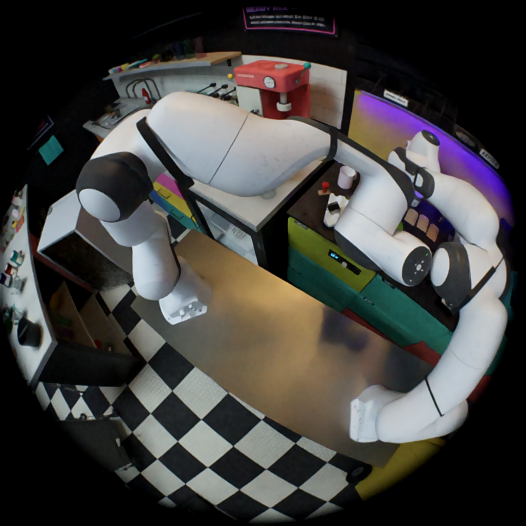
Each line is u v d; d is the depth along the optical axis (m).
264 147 0.230
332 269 0.976
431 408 0.268
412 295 0.686
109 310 1.755
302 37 0.571
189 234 0.986
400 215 0.319
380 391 0.573
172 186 1.250
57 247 1.136
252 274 0.877
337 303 1.225
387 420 0.321
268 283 0.855
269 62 0.636
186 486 1.063
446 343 0.682
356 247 0.340
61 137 1.673
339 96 0.743
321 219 0.849
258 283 0.859
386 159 0.854
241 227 1.025
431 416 0.262
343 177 0.851
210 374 0.734
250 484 1.070
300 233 0.935
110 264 1.515
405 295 0.731
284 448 1.195
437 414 0.255
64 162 1.922
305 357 0.729
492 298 0.225
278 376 0.712
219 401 1.388
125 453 1.084
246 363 0.741
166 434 1.282
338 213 0.812
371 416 0.521
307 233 0.896
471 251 0.269
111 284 1.770
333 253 0.868
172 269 0.539
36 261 1.084
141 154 0.225
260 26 0.590
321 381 0.687
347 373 0.686
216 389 1.427
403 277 0.311
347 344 0.729
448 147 0.564
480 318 0.225
